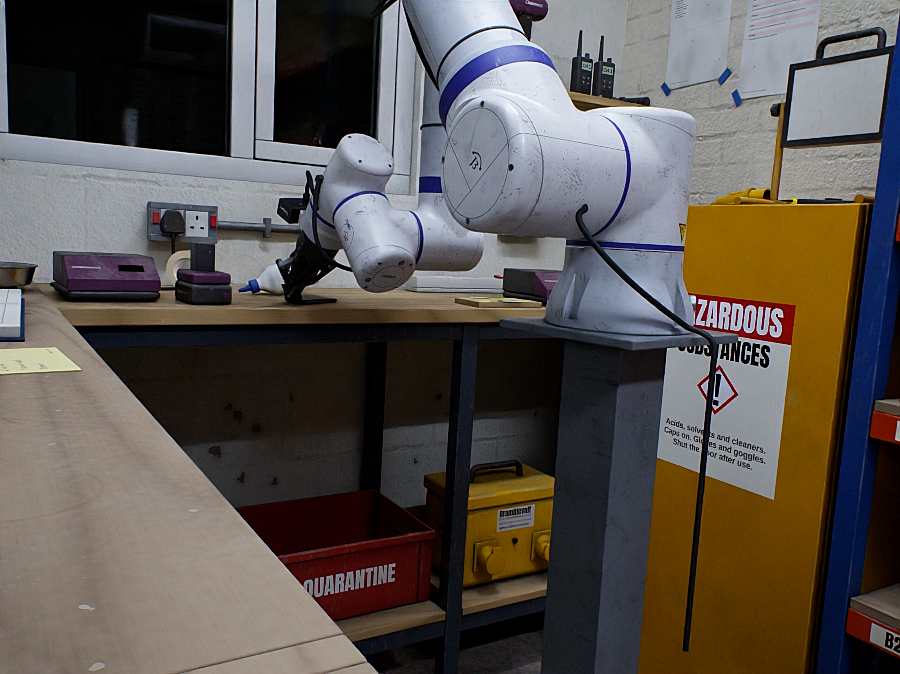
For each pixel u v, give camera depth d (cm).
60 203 166.8
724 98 208.5
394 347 213.1
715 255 154.6
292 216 143.1
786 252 141.2
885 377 129.6
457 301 174.7
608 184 92.6
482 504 182.4
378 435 208.2
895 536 149.7
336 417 207.1
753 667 149.1
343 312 149.1
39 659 22.5
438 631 174.4
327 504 195.0
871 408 128.8
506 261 228.4
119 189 172.3
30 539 30.6
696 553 100.4
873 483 132.1
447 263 133.1
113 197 171.9
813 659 141.0
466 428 170.1
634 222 98.5
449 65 98.1
